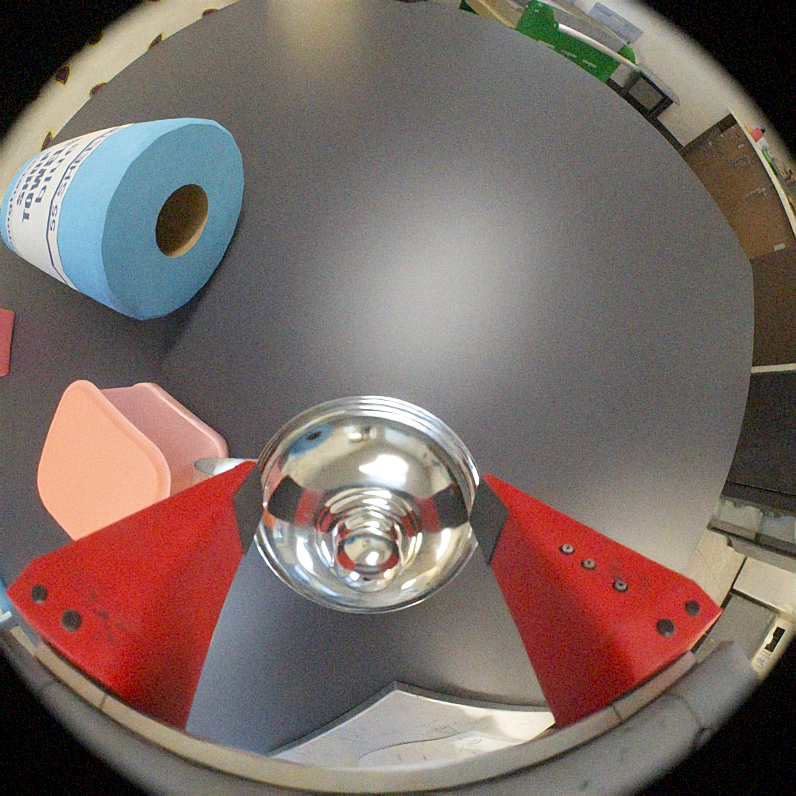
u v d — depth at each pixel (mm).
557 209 199
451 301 190
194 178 107
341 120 184
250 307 179
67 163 55
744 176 390
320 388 183
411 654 186
